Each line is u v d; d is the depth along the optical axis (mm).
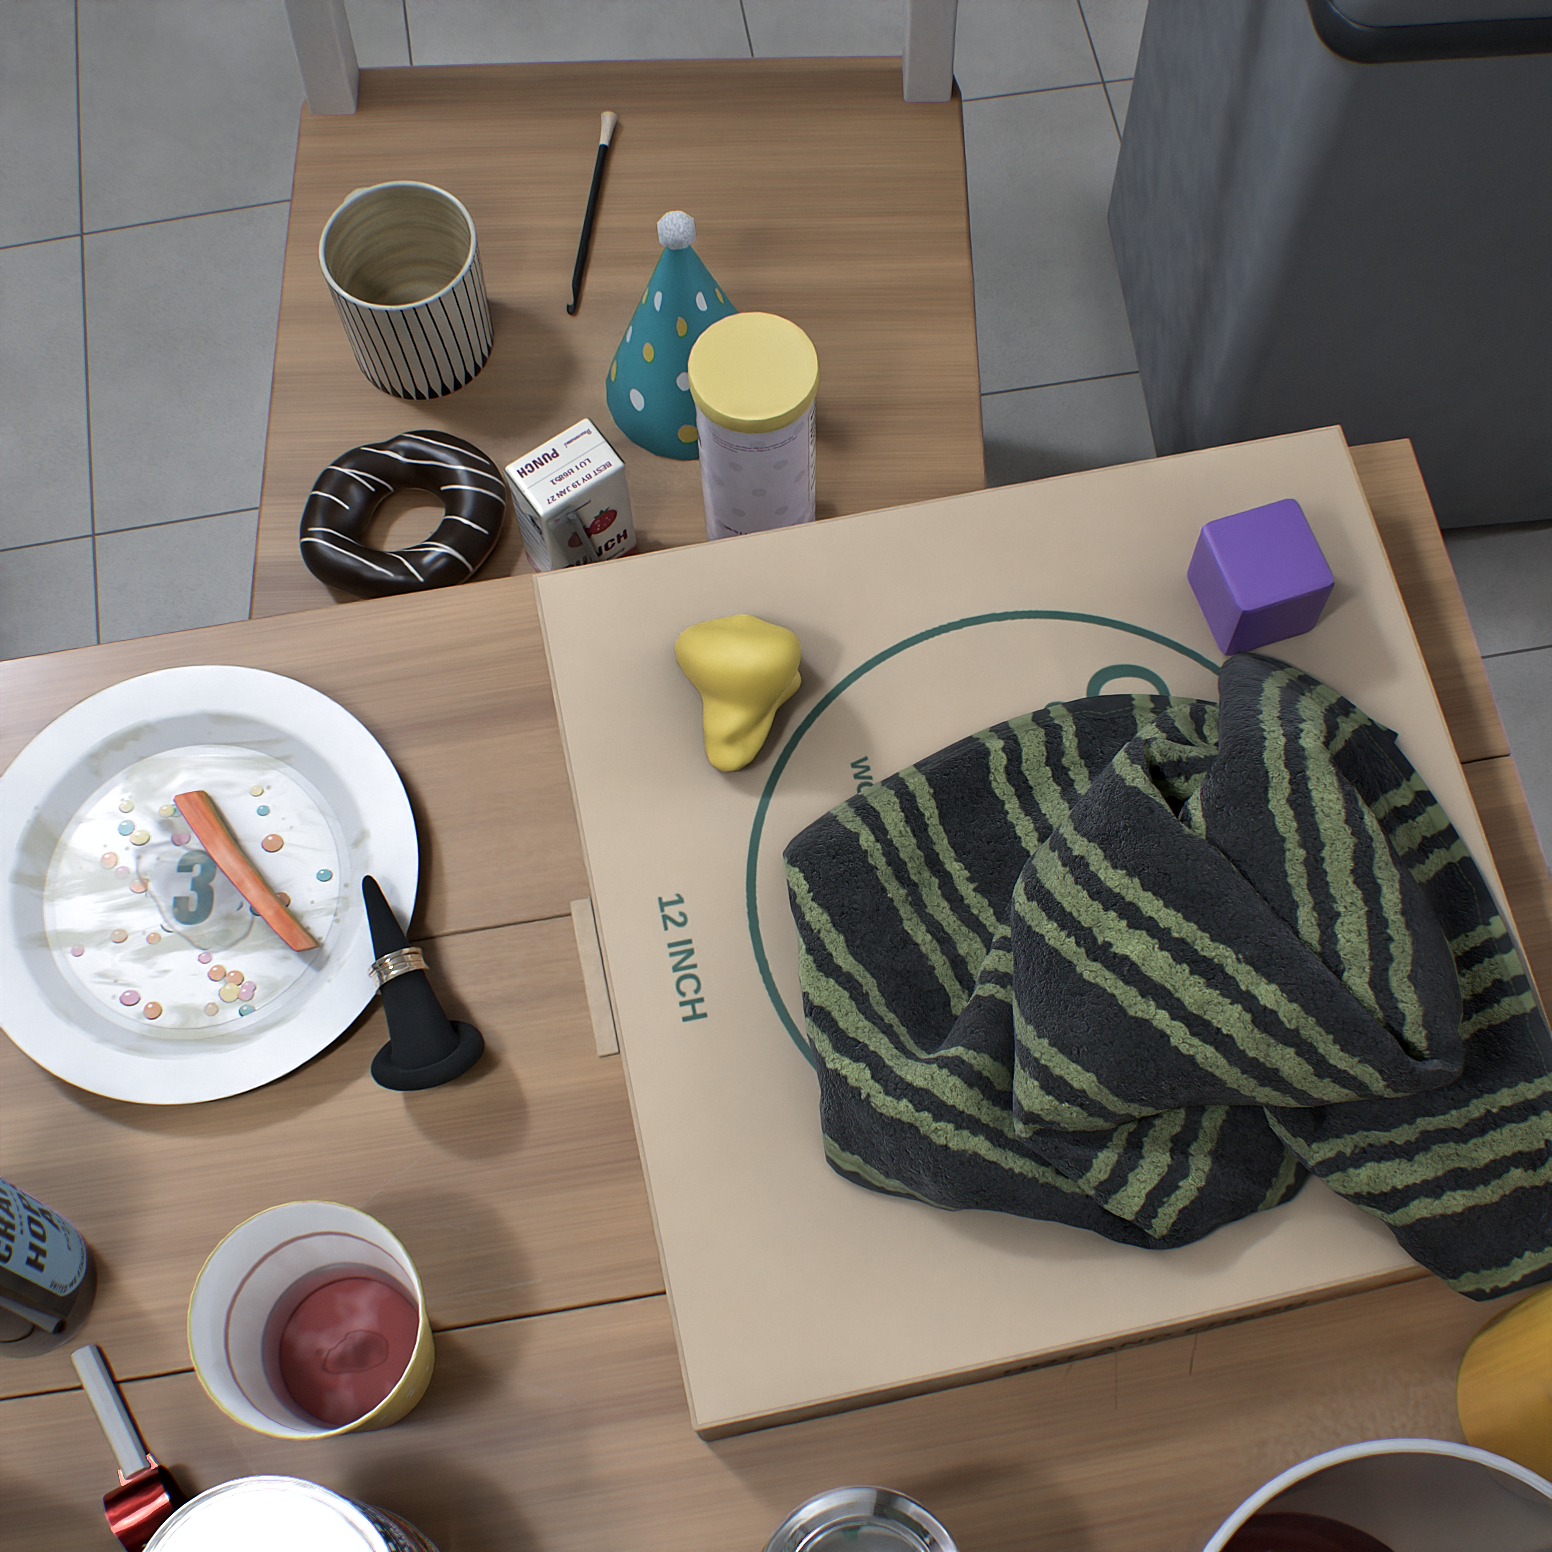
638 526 1245
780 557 852
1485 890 793
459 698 879
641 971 787
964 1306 741
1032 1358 739
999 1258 747
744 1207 754
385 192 1222
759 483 1136
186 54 1953
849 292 1307
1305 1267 746
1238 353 1487
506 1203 800
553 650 837
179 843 853
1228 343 1495
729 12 1969
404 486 1237
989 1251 748
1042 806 805
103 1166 804
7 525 1762
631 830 808
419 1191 802
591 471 1138
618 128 1355
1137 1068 720
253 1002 828
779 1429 769
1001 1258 747
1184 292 1606
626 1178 804
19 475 1781
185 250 1868
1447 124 1257
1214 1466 763
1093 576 849
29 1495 757
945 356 1289
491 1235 796
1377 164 1287
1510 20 1174
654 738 823
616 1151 808
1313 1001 708
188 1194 801
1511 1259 741
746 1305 741
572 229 1325
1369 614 843
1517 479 1677
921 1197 746
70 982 831
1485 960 783
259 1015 826
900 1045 749
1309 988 708
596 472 1138
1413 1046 720
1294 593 802
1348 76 1211
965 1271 745
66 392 1812
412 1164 806
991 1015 756
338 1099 815
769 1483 761
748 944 791
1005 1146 740
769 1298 742
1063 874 747
